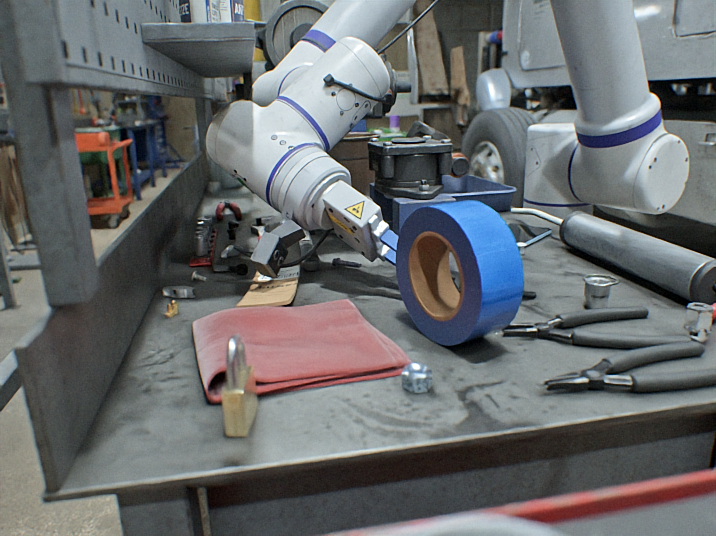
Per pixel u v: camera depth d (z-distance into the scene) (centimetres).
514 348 51.3
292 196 67.2
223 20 71.5
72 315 38.8
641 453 54.1
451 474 50.5
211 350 48.6
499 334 52.6
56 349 35.3
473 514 20.1
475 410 41.4
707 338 50.5
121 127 659.2
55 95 33.9
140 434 39.6
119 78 42.8
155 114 984.9
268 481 47.1
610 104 101.3
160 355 52.1
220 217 110.8
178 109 1101.8
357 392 44.5
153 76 58.7
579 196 119.4
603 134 104.0
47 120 33.3
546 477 52.7
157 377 47.9
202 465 36.0
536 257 79.7
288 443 38.1
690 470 56.0
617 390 43.5
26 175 34.0
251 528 48.1
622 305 60.8
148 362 50.8
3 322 304.6
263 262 65.4
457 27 744.8
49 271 35.8
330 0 1097.2
